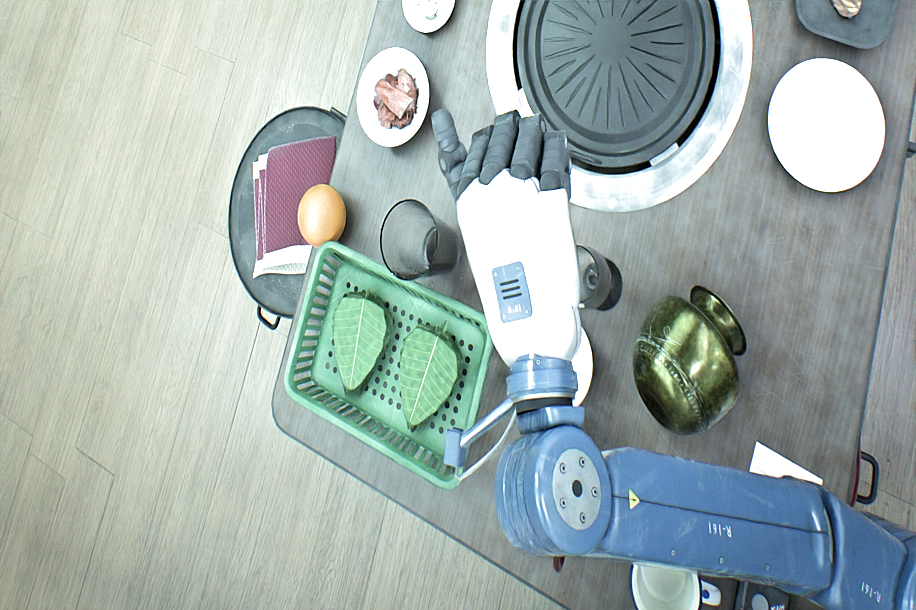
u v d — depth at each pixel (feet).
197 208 7.374
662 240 3.692
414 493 3.827
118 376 7.270
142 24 8.089
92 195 7.828
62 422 7.366
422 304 4.006
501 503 2.330
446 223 4.071
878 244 3.389
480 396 3.660
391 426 3.913
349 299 4.059
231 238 5.543
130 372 7.235
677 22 3.882
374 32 4.462
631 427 3.563
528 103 4.058
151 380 7.141
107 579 6.859
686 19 3.877
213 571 6.543
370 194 4.252
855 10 3.583
